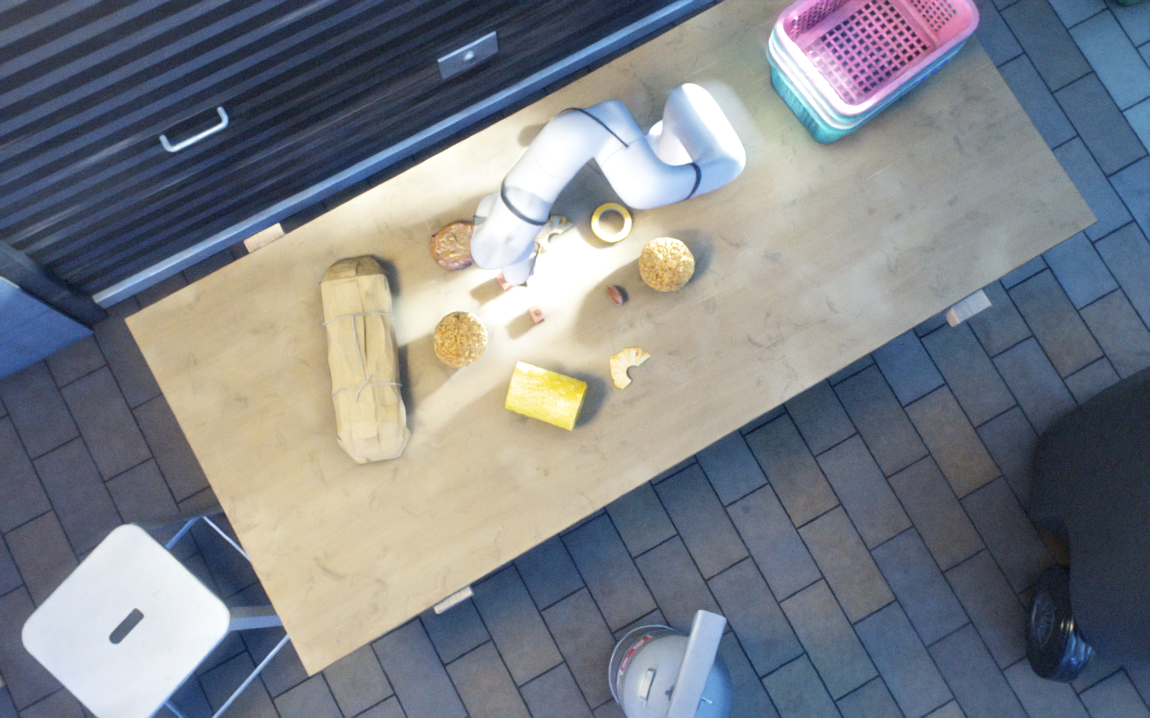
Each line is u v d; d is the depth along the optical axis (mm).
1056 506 2651
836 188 2199
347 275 2079
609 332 2140
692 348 2138
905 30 2158
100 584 2131
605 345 2135
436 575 2055
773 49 2080
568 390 2036
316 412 2102
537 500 2082
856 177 2203
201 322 2128
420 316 2138
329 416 2102
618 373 2119
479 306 2144
